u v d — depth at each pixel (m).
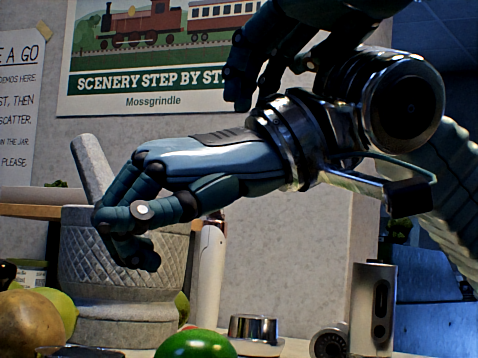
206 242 0.951
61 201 1.121
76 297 0.831
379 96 0.473
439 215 0.535
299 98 0.485
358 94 0.476
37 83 1.388
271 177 0.465
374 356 0.706
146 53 1.273
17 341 0.503
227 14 1.204
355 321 0.718
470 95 5.669
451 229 0.542
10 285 0.857
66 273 0.835
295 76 1.134
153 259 0.449
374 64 0.477
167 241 0.836
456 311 1.528
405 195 0.432
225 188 0.444
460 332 1.561
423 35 4.929
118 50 1.304
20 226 1.368
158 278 0.830
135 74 1.279
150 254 0.449
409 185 0.434
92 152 0.927
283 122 0.466
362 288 0.717
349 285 1.066
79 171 0.926
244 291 1.132
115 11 1.318
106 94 1.305
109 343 0.807
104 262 0.811
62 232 0.851
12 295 0.535
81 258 0.820
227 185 0.445
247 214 1.145
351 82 0.486
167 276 0.840
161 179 0.433
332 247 1.072
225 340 0.537
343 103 0.471
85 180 0.912
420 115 0.489
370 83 0.470
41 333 0.514
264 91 0.537
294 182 0.477
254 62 0.524
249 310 1.124
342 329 0.776
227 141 0.458
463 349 1.586
